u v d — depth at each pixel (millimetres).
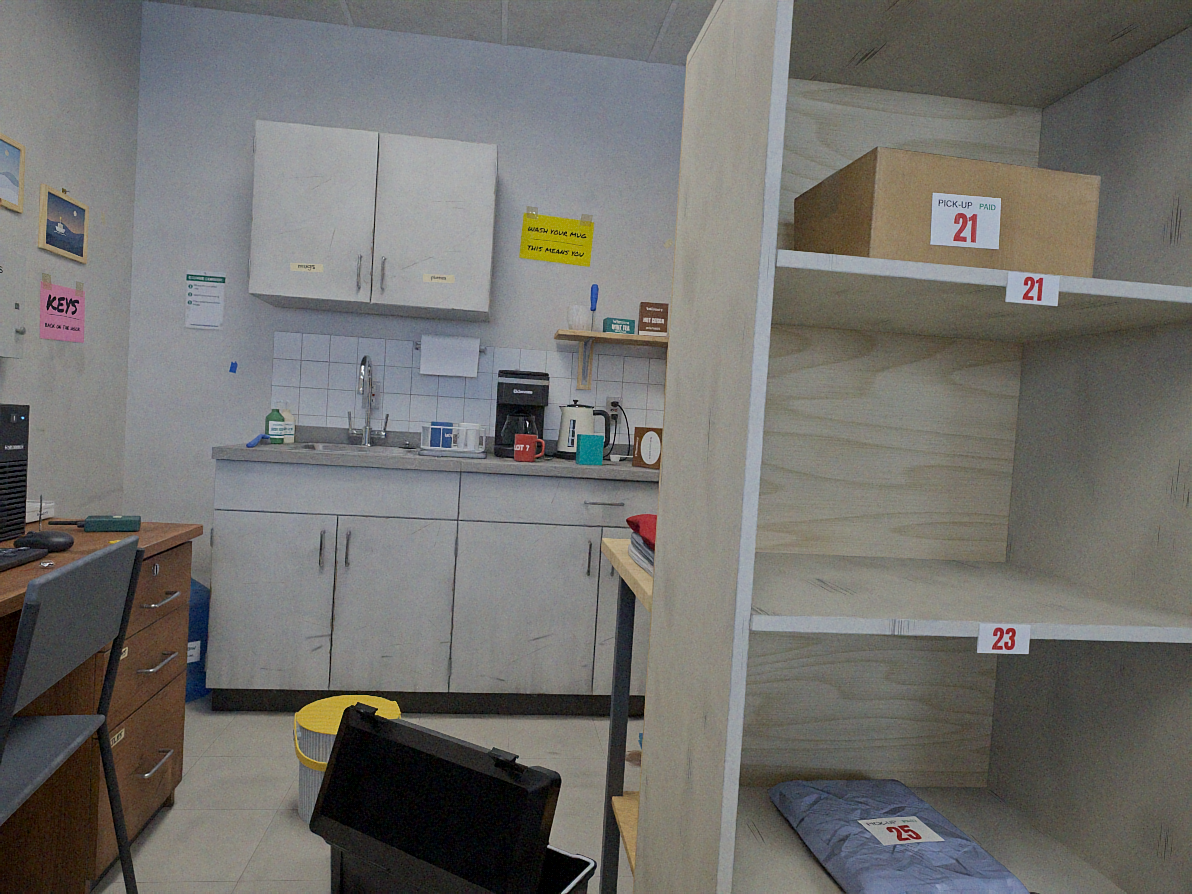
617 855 1657
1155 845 941
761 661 1202
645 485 2644
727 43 934
